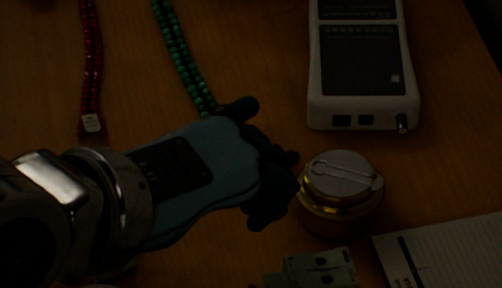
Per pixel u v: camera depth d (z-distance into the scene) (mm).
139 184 648
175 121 1158
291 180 728
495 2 1274
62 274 622
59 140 1142
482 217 1064
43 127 1153
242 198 692
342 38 1186
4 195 574
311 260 938
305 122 1156
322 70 1155
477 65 1208
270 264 1040
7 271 585
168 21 1257
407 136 1142
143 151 680
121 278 1030
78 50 1227
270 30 1246
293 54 1221
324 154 1060
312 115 1136
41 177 632
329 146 1134
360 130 1148
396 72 1153
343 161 1055
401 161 1120
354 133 1145
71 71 1206
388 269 1026
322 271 935
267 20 1257
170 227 667
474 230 1054
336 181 1039
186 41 1236
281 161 740
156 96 1181
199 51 1225
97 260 646
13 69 1209
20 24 1255
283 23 1254
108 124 1156
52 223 596
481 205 1083
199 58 1218
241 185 689
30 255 590
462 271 1024
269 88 1188
